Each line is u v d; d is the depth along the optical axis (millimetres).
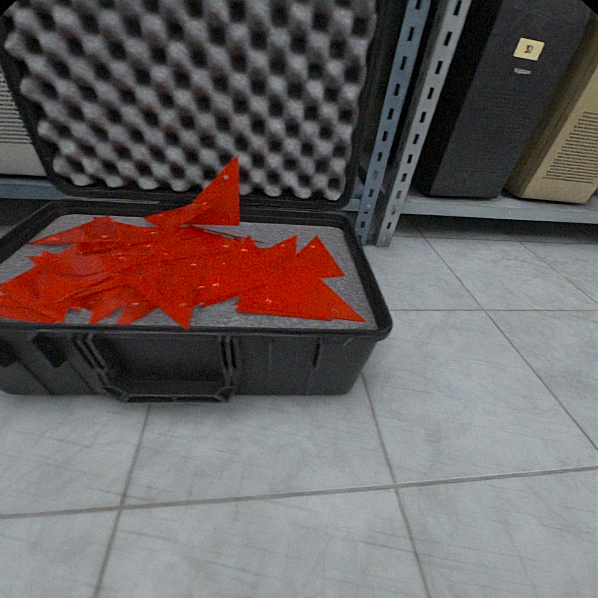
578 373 494
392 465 357
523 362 501
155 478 324
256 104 420
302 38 384
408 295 613
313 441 370
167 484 321
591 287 703
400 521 314
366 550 293
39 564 263
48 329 281
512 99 581
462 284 661
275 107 438
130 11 351
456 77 591
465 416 415
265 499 319
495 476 357
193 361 338
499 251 798
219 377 365
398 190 658
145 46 376
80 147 451
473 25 541
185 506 307
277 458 351
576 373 494
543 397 451
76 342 285
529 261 771
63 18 346
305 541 295
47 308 309
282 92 412
